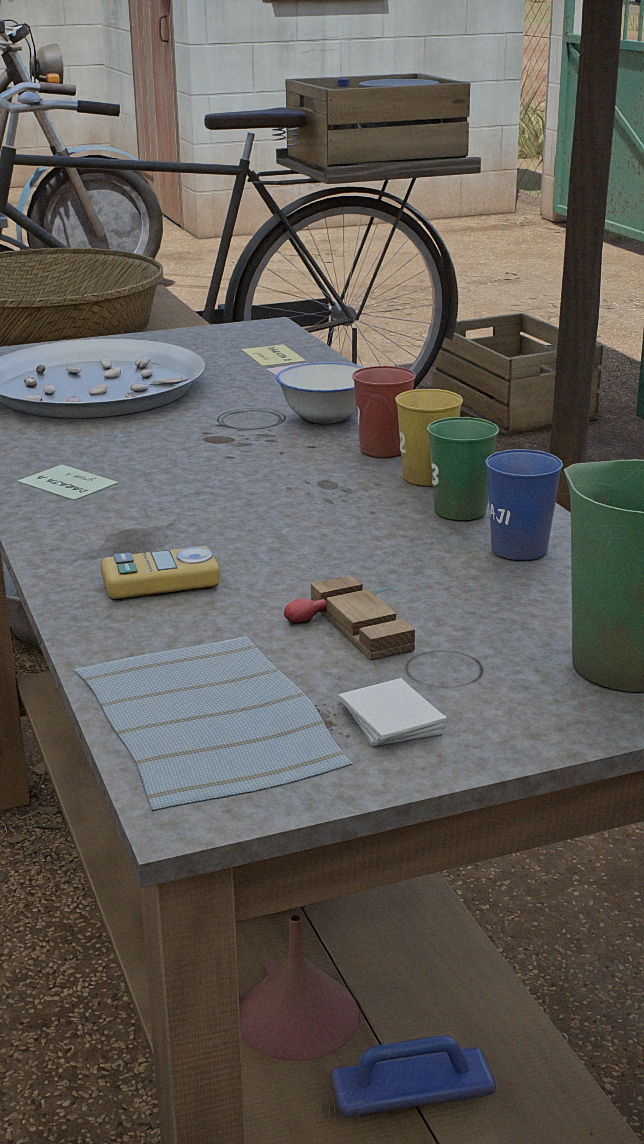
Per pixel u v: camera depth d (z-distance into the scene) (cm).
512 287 599.1
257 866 106.9
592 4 316.1
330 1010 158.2
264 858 100.4
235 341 221.7
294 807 102.8
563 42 687.7
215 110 680.4
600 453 406.6
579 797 116.2
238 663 123.0
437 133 382.2
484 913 216.0
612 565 112.9
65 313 260.3
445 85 377.7
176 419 186.1
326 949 173.2
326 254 665.4
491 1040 158.1
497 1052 156.4
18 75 545.6
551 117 718.0
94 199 576.3
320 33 684.3
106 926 177.5
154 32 717.7
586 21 318.5
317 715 114.6
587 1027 193.2
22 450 175.4
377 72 702.1
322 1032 156.7
